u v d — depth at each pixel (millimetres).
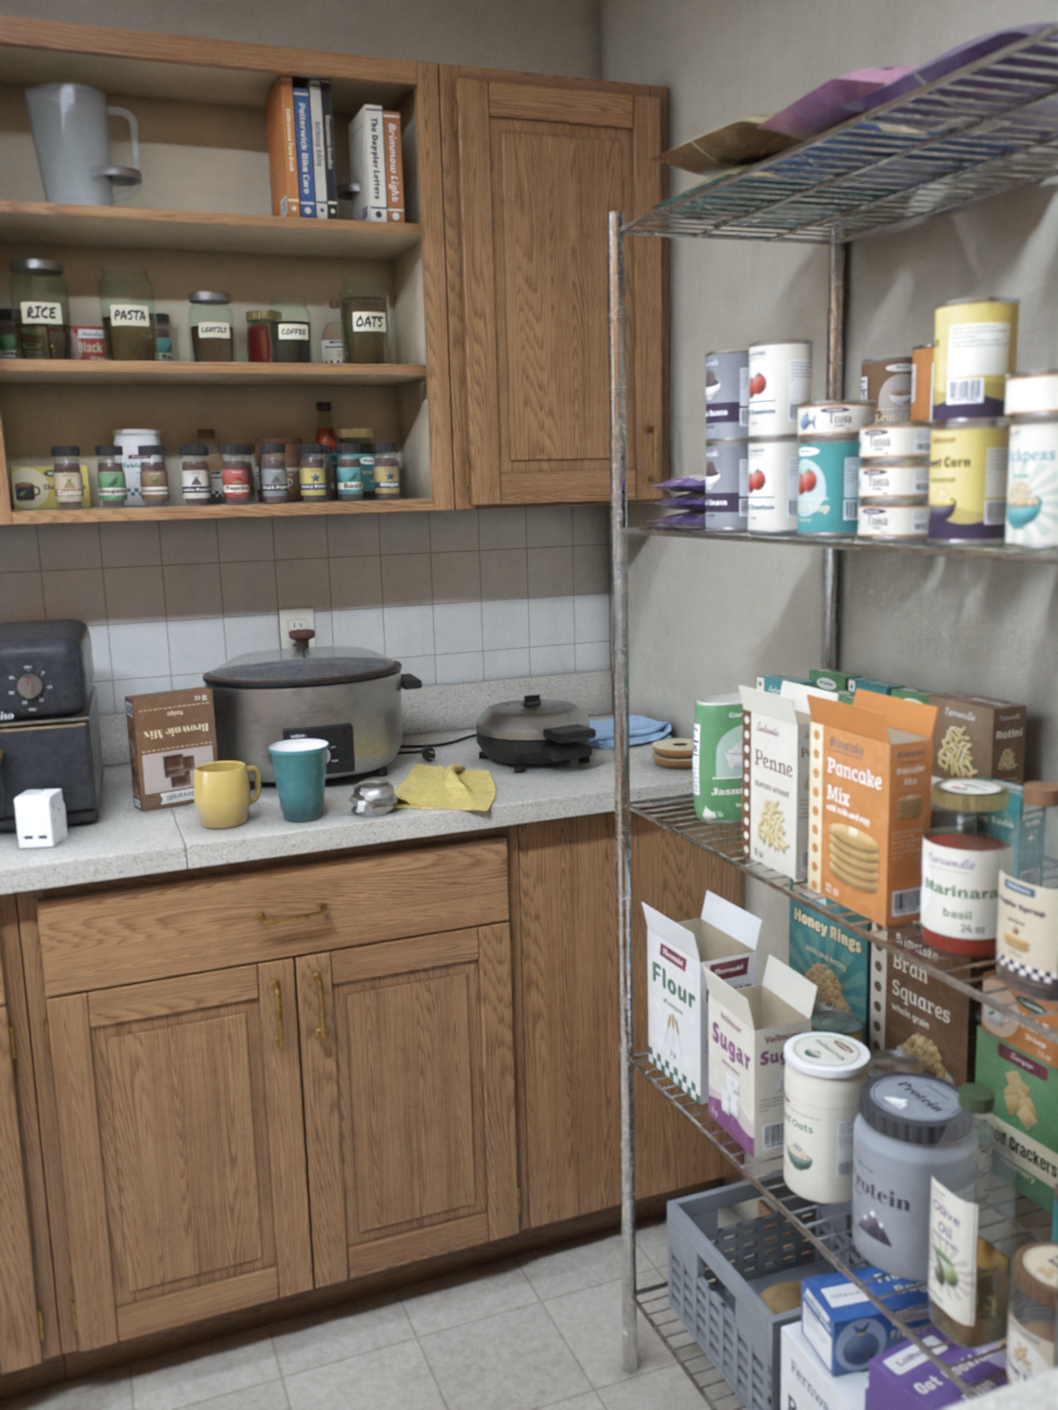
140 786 2003
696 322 2247
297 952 1939
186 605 2371
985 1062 1549
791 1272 2000
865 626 1857
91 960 1822
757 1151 1607
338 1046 1998
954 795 1195
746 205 1558
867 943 1765
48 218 1973
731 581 2212
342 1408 1931
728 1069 1654
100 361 2005
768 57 1965
